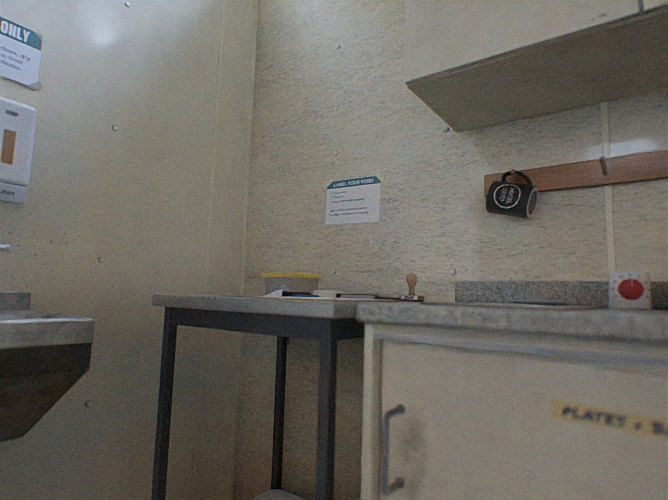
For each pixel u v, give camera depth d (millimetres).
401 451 723
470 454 656
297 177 1552
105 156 1249
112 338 1242
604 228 970
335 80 1495
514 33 803
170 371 1081
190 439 1437
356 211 1379
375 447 741
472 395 664
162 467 1051
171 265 1408
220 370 1551
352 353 1331
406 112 1311
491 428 642
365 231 1352
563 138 1041
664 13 686
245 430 1567
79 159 1190
